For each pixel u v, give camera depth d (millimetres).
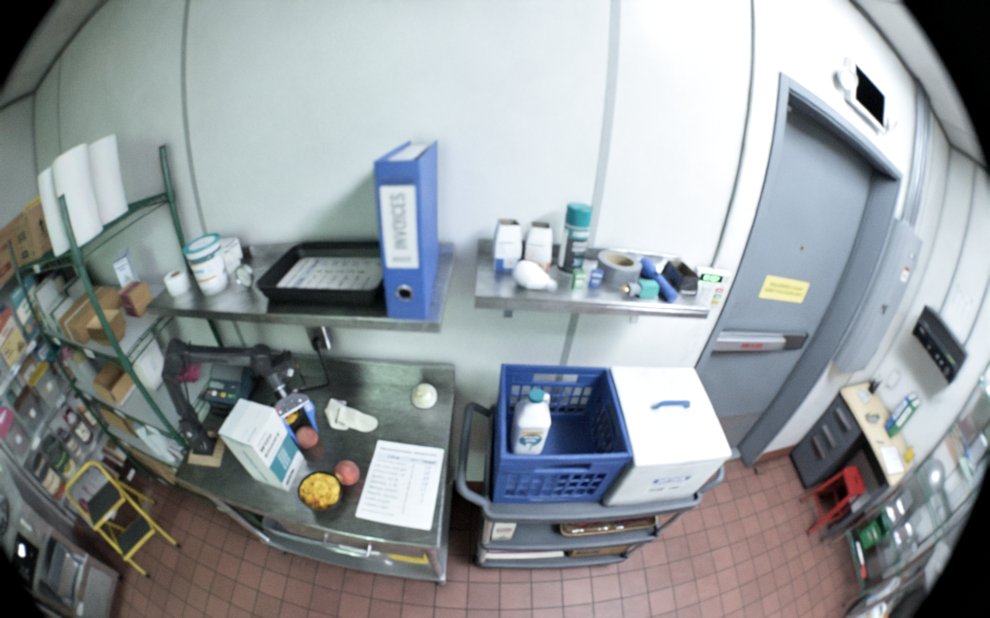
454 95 695
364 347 1154
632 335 1090
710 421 841
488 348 1137
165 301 724
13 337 413
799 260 1047
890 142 461
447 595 1256
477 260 899
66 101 393
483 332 1099
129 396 917
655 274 818
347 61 631
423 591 1265
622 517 868
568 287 804
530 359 1160
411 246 604
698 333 1078
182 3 393
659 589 1195
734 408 1615
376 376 1193
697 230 859
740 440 1838
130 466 1400
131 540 836
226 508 945
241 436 695
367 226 899
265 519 1171
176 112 634
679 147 726
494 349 1138
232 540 1279
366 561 1193
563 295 774
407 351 1156
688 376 1000
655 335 1088
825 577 820
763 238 1016
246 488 797
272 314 697
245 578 1116
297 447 955
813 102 525
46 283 601
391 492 870
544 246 798
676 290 803
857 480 978
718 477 863
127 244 895
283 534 1160
